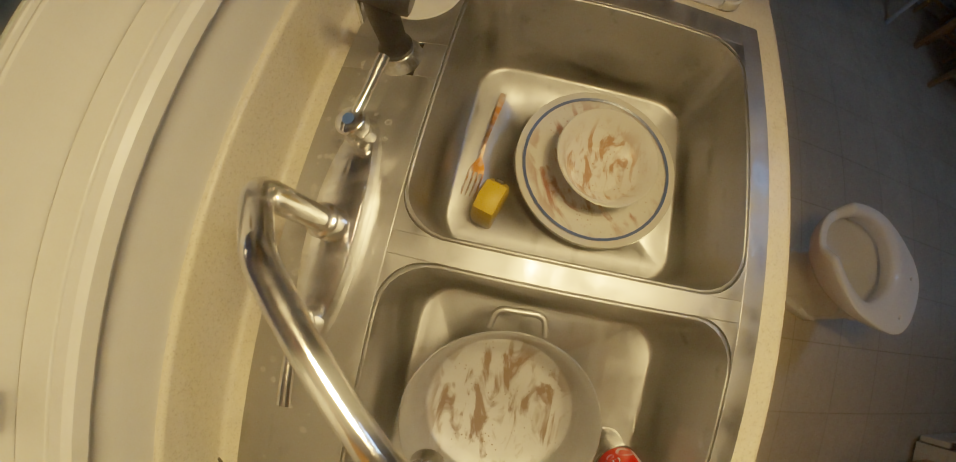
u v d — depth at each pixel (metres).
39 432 0.140
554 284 0.359
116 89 0.190
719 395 0.335
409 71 0.409
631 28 0.453
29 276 0.161
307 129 0.402
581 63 0.551
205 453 0.300
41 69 0.145
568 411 0.481
